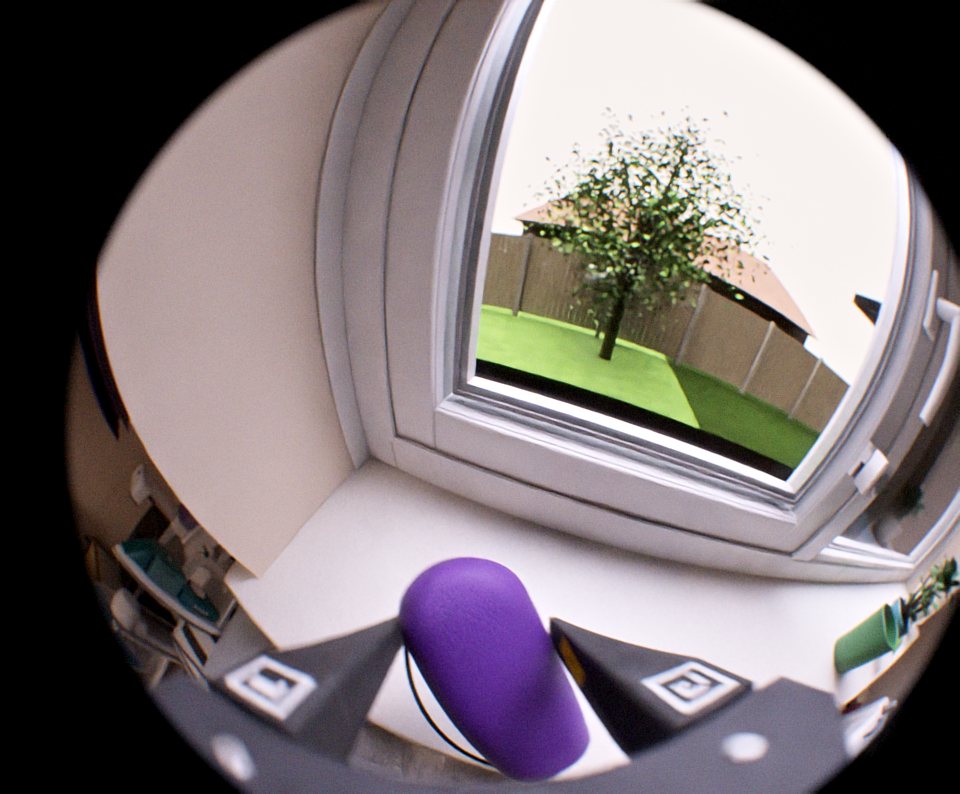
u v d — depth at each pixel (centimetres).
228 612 20.5
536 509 28.1
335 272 17.4
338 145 9.0
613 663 5.5
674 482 22.2
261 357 13.8
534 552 26.8
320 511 24.3
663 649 18.8
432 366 22.3
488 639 8.0
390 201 14.1
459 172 13.0
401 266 17.3
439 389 24.5
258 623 11.9
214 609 17.7
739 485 21.5
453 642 7.5
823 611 18.2
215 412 10.5
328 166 9.9
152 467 33.0
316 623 15.0
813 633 15.8
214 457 10.8
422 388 23.7
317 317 18.1
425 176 12.6
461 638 7.6
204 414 9.5
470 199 14.6
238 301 9.8
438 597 8.1
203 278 6.0
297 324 16.3
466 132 10.6
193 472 8.8
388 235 15.9
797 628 17.5
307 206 11.1
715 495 21.6
